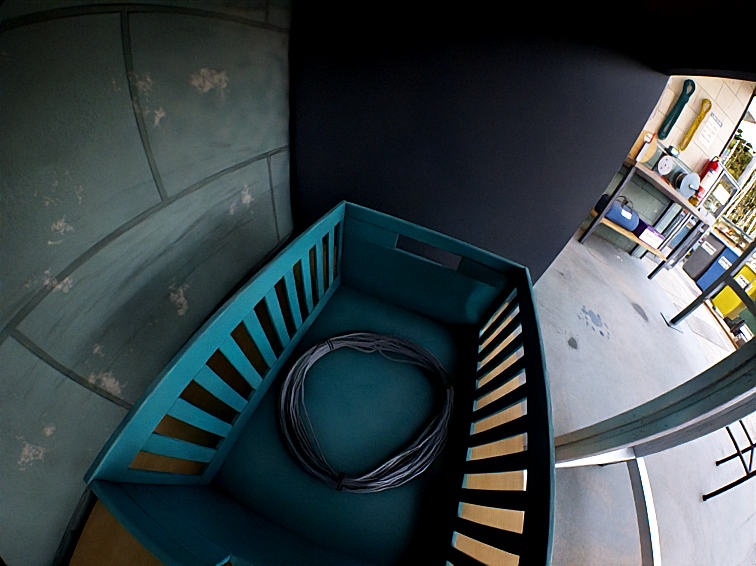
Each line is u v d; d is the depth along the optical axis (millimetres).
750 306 589
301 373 322
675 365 849
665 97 988
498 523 225
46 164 70
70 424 109
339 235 380
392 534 201
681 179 1219
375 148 394
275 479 219
